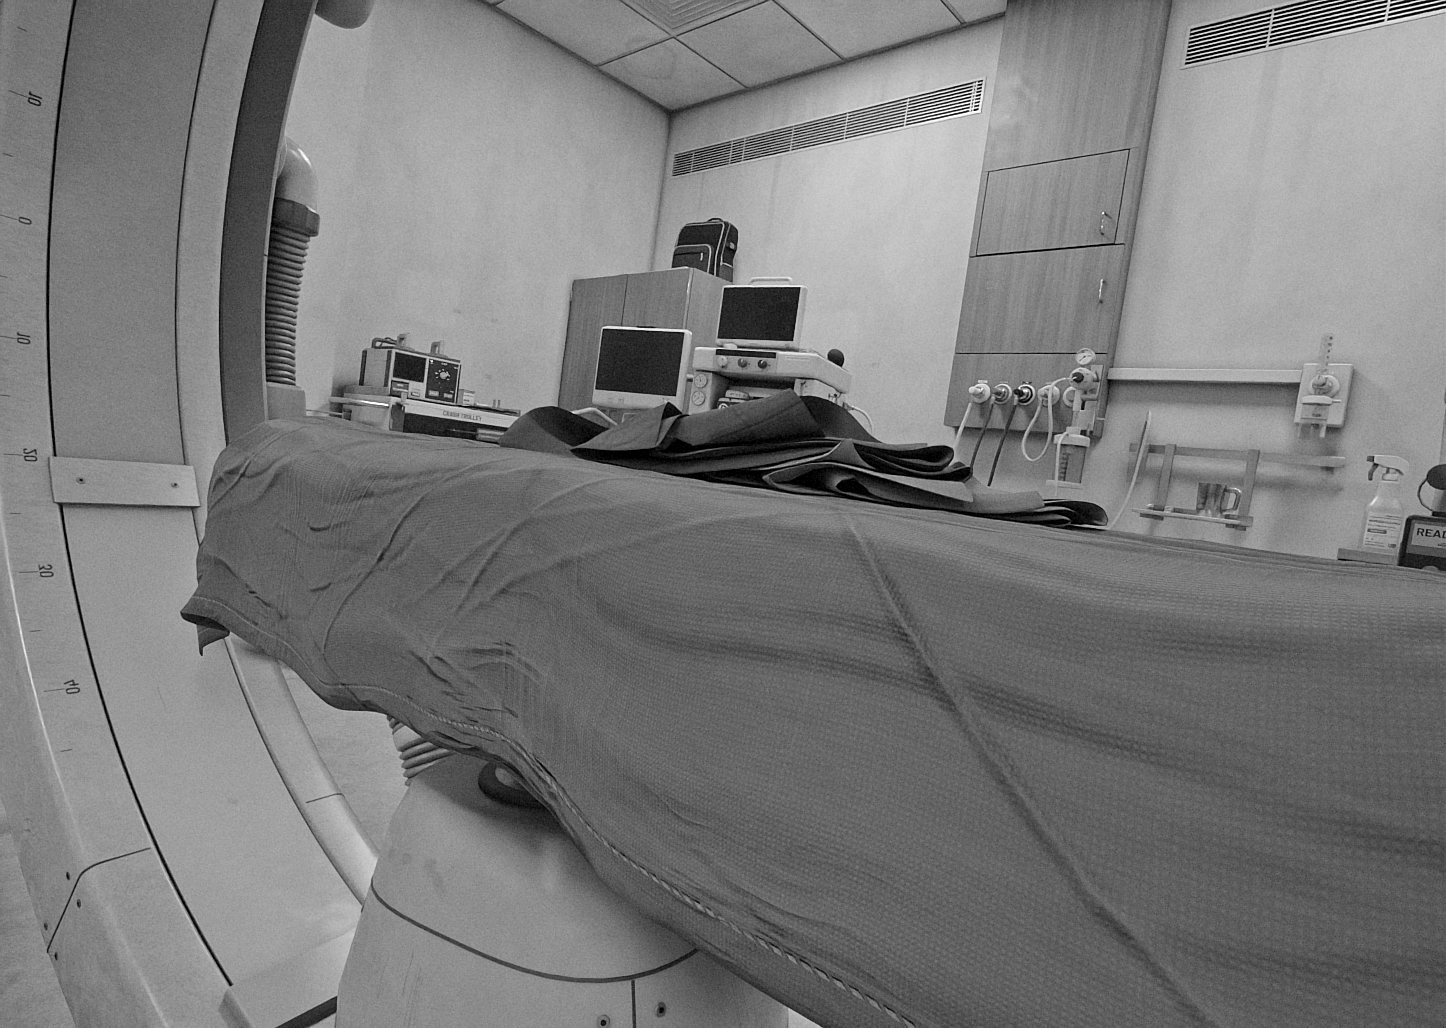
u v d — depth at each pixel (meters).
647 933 0.482
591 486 0.268
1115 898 0.124
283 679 1.046
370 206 3.394
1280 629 0.128
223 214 1.171
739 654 0.186
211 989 0.709
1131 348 2.831
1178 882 0.119
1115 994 0.123
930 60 3.431
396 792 1.914
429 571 0.315
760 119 4.070
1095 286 2.828
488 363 3.900
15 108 0.958
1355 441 2.397
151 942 0.724
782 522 0.206
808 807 0.168
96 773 0.823
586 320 4.092
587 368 4.065
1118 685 0.134
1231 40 2.677
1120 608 0.143
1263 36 2.610
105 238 1.050
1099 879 0.126
